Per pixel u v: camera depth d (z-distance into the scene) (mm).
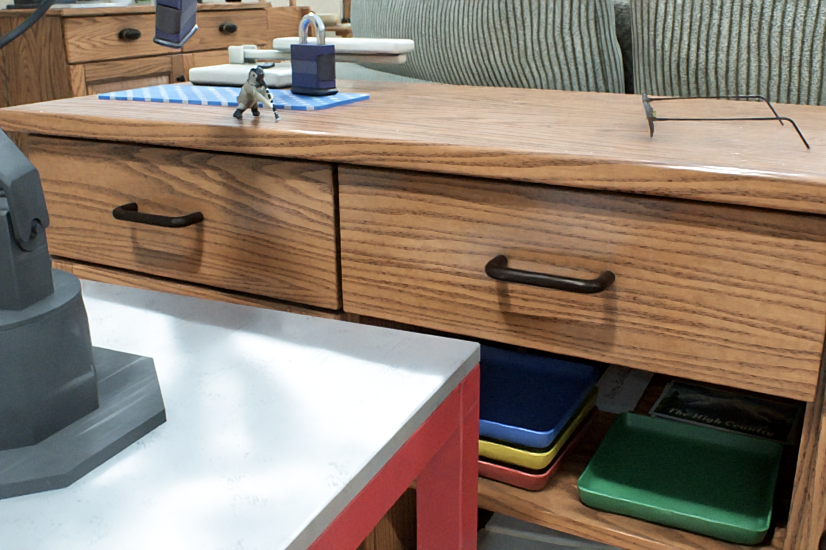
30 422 487
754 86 1051
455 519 670
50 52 2927
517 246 697
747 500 796
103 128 862
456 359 628
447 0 1372
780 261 602
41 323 488
